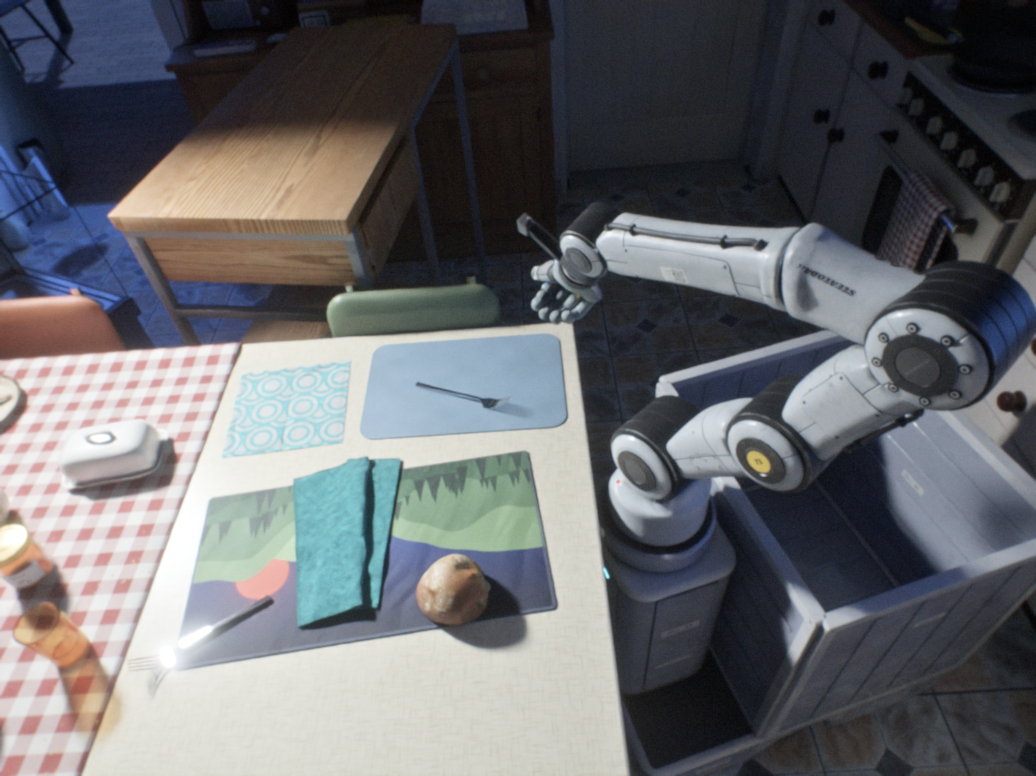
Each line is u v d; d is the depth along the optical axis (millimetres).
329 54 1900
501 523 1087
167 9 2585
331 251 1410
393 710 902
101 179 3605
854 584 1561
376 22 2405
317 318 1519
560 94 2858
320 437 1240
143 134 3951
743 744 1370
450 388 1302
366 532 1087
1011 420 1630
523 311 2625
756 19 2847
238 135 1587
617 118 3142
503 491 1129
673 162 3296
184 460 1223
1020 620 1682
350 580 1016
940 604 1101
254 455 1223
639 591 1123
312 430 1253
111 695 942
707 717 1405
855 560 1601
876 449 1504
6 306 1449
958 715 1544
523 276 2777
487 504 1113
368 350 1396
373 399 1295
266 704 919
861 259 642
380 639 971
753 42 2912
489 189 2674
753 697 1334
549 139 2529
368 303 1385
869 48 2169
